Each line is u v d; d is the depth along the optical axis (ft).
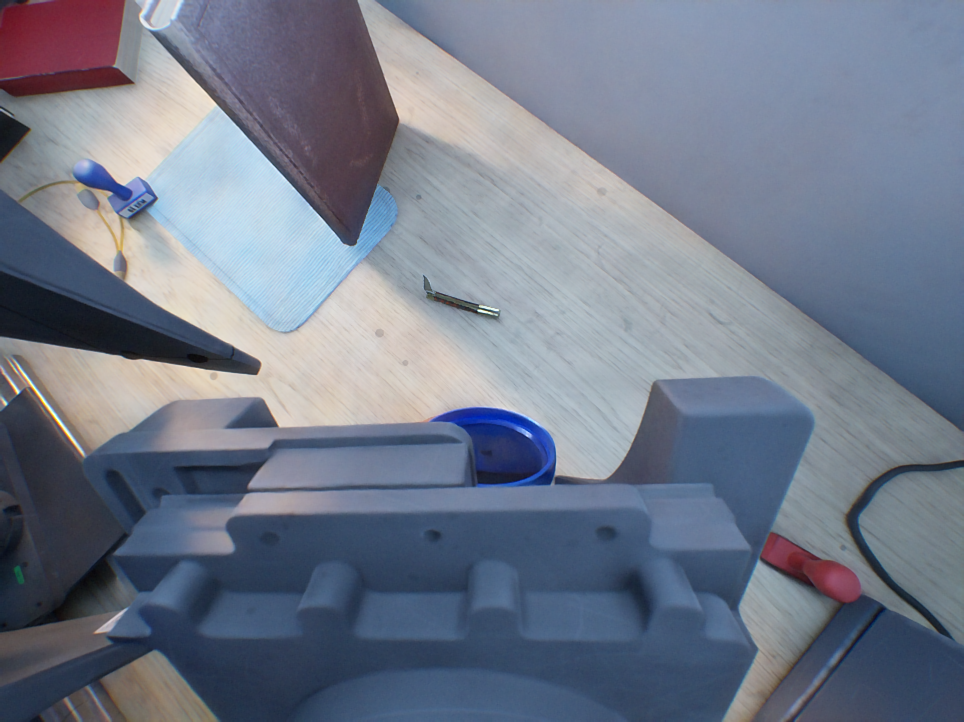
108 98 1.575
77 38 1.526
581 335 1.270
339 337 1.341
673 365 1.232
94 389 1.393
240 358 0.410
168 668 1.230
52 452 1.243
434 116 1.433
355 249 1.369
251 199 1.434
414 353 1.310
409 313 1.332
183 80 1.555
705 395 0.195
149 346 0.368
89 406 1.385
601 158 1.404
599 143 1.352
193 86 1.546
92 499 1.209
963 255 0.830
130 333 0.337
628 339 1.256
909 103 0.704
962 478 1.115
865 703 0.871
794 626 1.099
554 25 1.107
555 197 1.347
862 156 0.823
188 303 1.409
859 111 0.766
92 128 1.560
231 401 0.227
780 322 1.222
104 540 1.186
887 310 1.064
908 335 1.077
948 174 0.743
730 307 1.242
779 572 1.122
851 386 1.177
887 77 0.698
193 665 0.165
